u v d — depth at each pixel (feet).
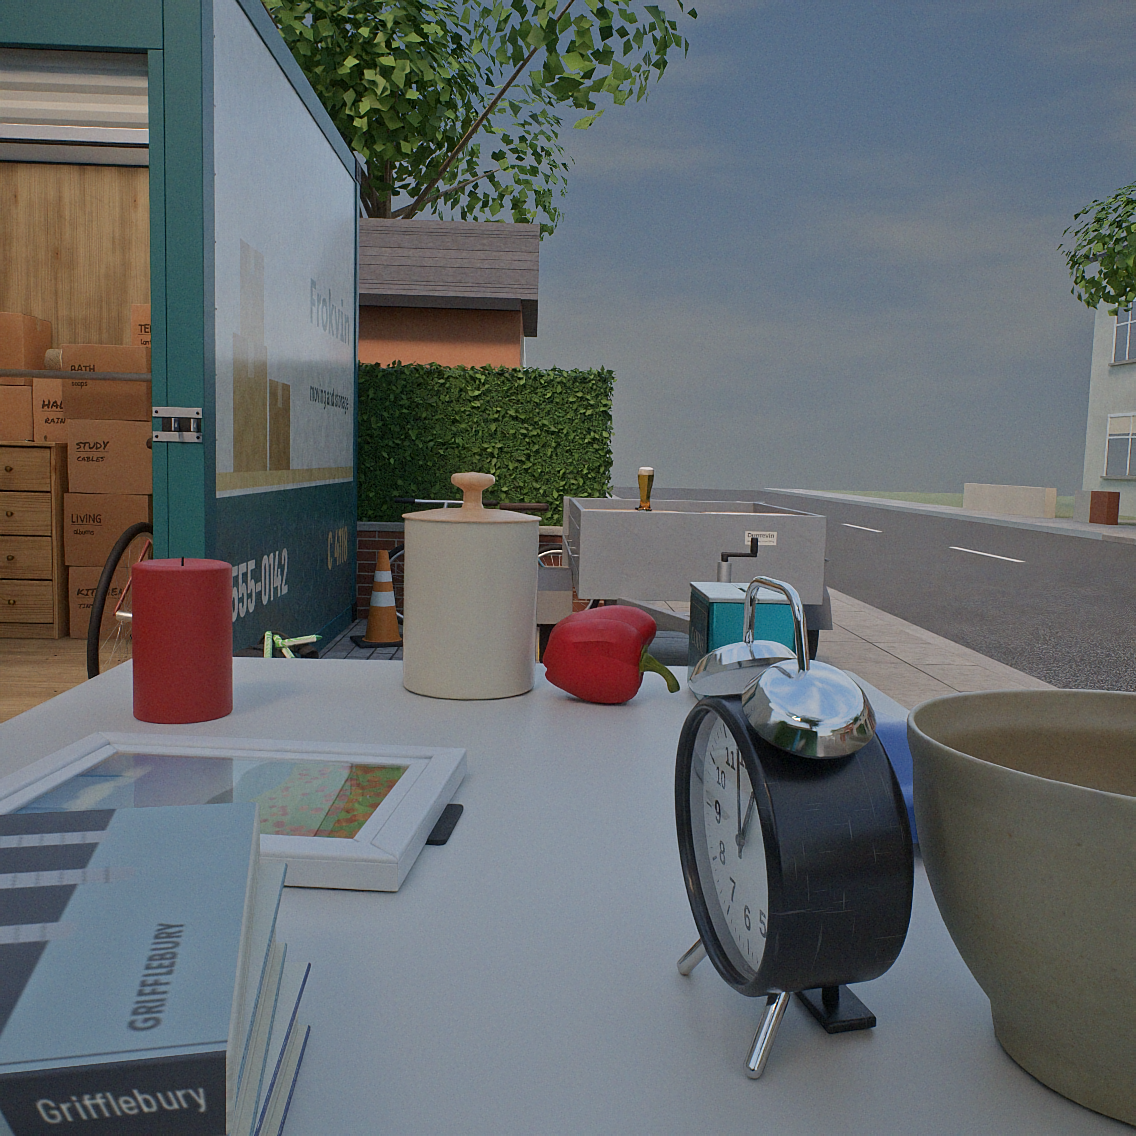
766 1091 1.086
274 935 1.166
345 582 18.839
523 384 20.157
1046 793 0.967
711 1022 1.217
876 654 17.710
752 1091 1.086
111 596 16.714
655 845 1.771
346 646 17.127
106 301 18.991
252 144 12.121
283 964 1.148
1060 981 1.001
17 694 12.933
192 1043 0.714
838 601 24.533
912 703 14.099
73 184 18.785
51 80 10.311
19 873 0.989
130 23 10.100
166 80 10.158
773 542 13.515
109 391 16.449
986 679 15.850
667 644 18.132
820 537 13.529
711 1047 1.165
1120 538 52.847
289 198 13.963
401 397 20.113
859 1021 1.203
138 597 2.458
